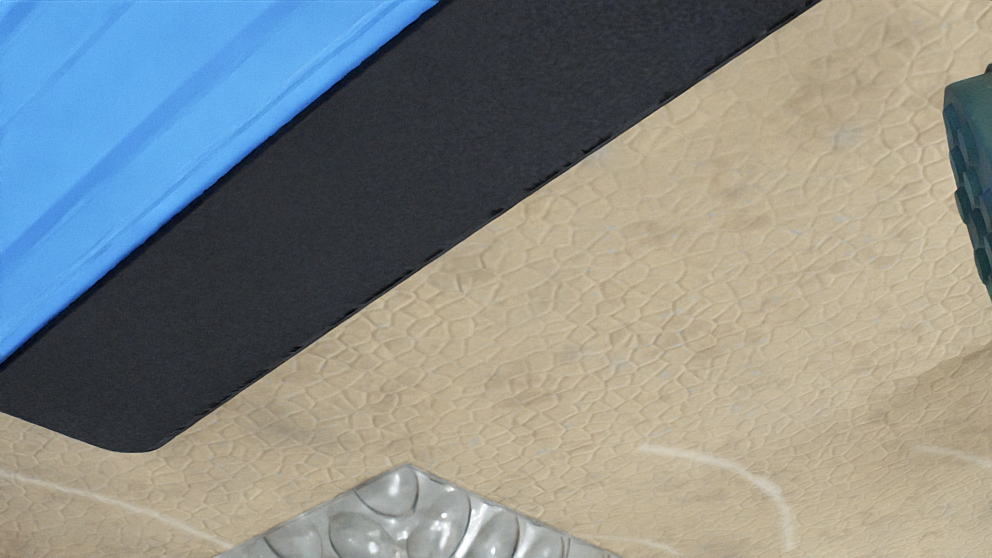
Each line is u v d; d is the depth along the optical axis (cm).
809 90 12.7
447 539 19.4
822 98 12.8
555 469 18.1
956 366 17.3
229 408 15.9
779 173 13.7
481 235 13.9
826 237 14.7
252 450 16.7
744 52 12.2
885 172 13.9
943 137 13.5
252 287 13.3
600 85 11.7
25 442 16.0
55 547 18.3
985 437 19.2
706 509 19.7
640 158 13.2
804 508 20.1
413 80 11.3
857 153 13.6
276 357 14.3
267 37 10.7
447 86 11.5
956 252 15.2
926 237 14.9
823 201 14.1
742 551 21.1
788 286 15.3
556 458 17.8
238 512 18.0
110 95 11.1
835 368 16.9
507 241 14.0
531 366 16.0
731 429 17.8
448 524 19.0
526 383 16.2
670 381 16.6
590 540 20.0
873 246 14.9
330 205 12.5
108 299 13.2
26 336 13.7
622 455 18.0
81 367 14.0
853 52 12.4
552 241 14.1
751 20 11.2
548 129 12.0
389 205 12.6
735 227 14.3
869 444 18.8
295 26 10.7
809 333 16.2
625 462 18.2
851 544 21.5
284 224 12.6
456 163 12.2
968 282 15.8
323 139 11.8
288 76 11.1
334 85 11.4
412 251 13.2
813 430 18.2
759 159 13.5
